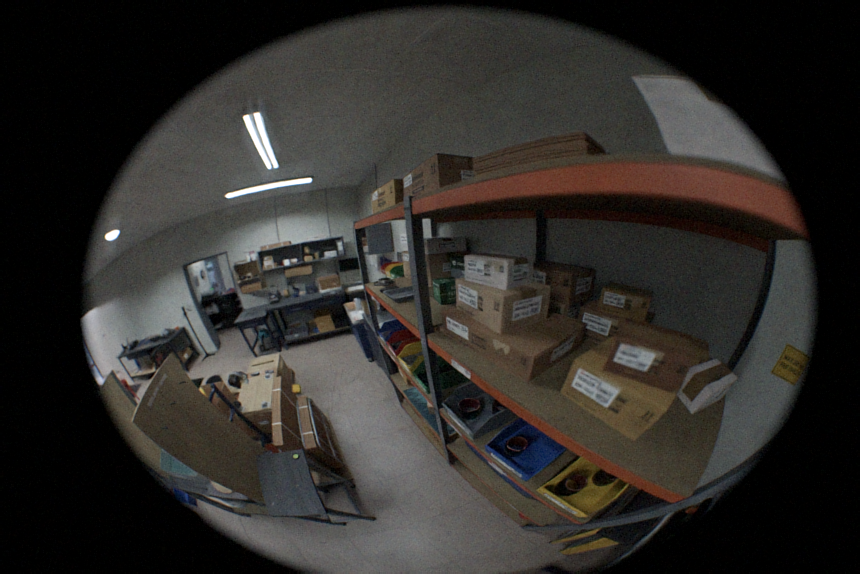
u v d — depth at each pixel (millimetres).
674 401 266
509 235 990
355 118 951
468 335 566
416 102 848
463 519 722
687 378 264
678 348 211
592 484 366
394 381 1634
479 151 915
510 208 762
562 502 301
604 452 217
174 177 518
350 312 2741
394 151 1709
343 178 2605
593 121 408
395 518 712
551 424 312
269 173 1573
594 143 214
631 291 473
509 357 457
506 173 251
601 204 438
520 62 348
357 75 426
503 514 738
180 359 1759
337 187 3092
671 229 409
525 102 546
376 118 1016
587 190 175
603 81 225
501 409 746
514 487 664
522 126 646
